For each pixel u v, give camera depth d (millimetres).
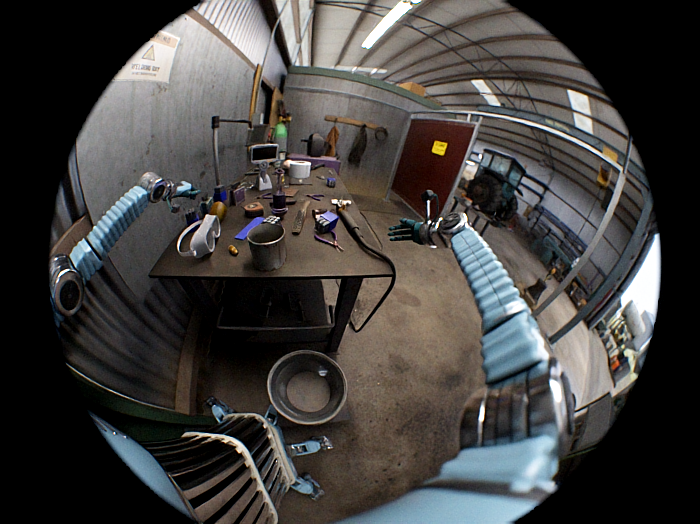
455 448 563
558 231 5016
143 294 279
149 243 318
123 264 190
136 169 174
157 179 184
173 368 416
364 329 1267
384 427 723
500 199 4971
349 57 3639
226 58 269
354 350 1120
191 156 469
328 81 1800
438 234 319
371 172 3286
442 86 5410
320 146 1664
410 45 2257
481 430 59
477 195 5961
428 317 1463
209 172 684
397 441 647
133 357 190
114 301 165
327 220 575
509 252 3528
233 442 204
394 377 1003
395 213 3204
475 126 1277
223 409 461
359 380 957
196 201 619
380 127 2557
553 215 4936
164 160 300
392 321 1369
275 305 987
